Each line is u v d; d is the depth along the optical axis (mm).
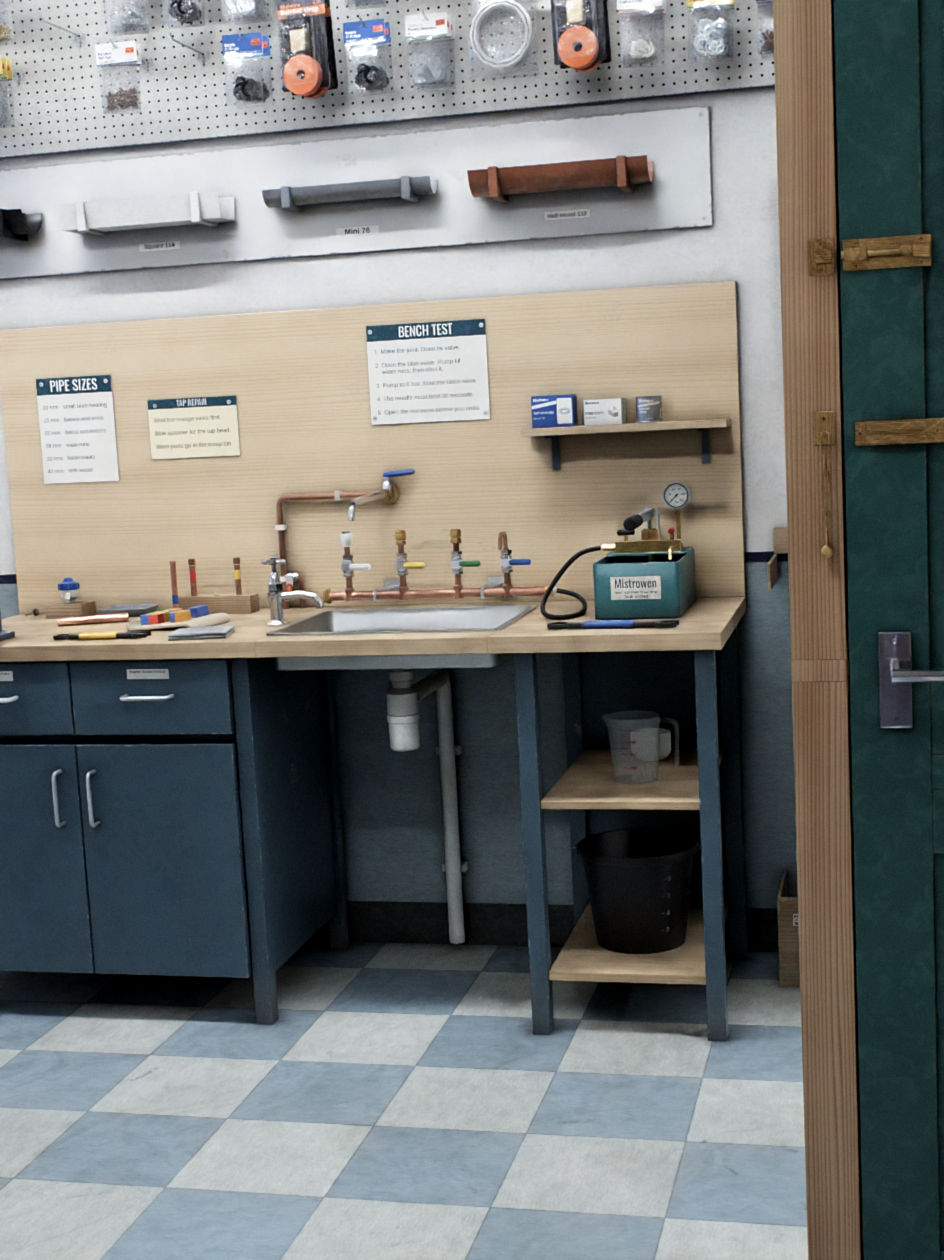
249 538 4321
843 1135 2265
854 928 2270
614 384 4056
